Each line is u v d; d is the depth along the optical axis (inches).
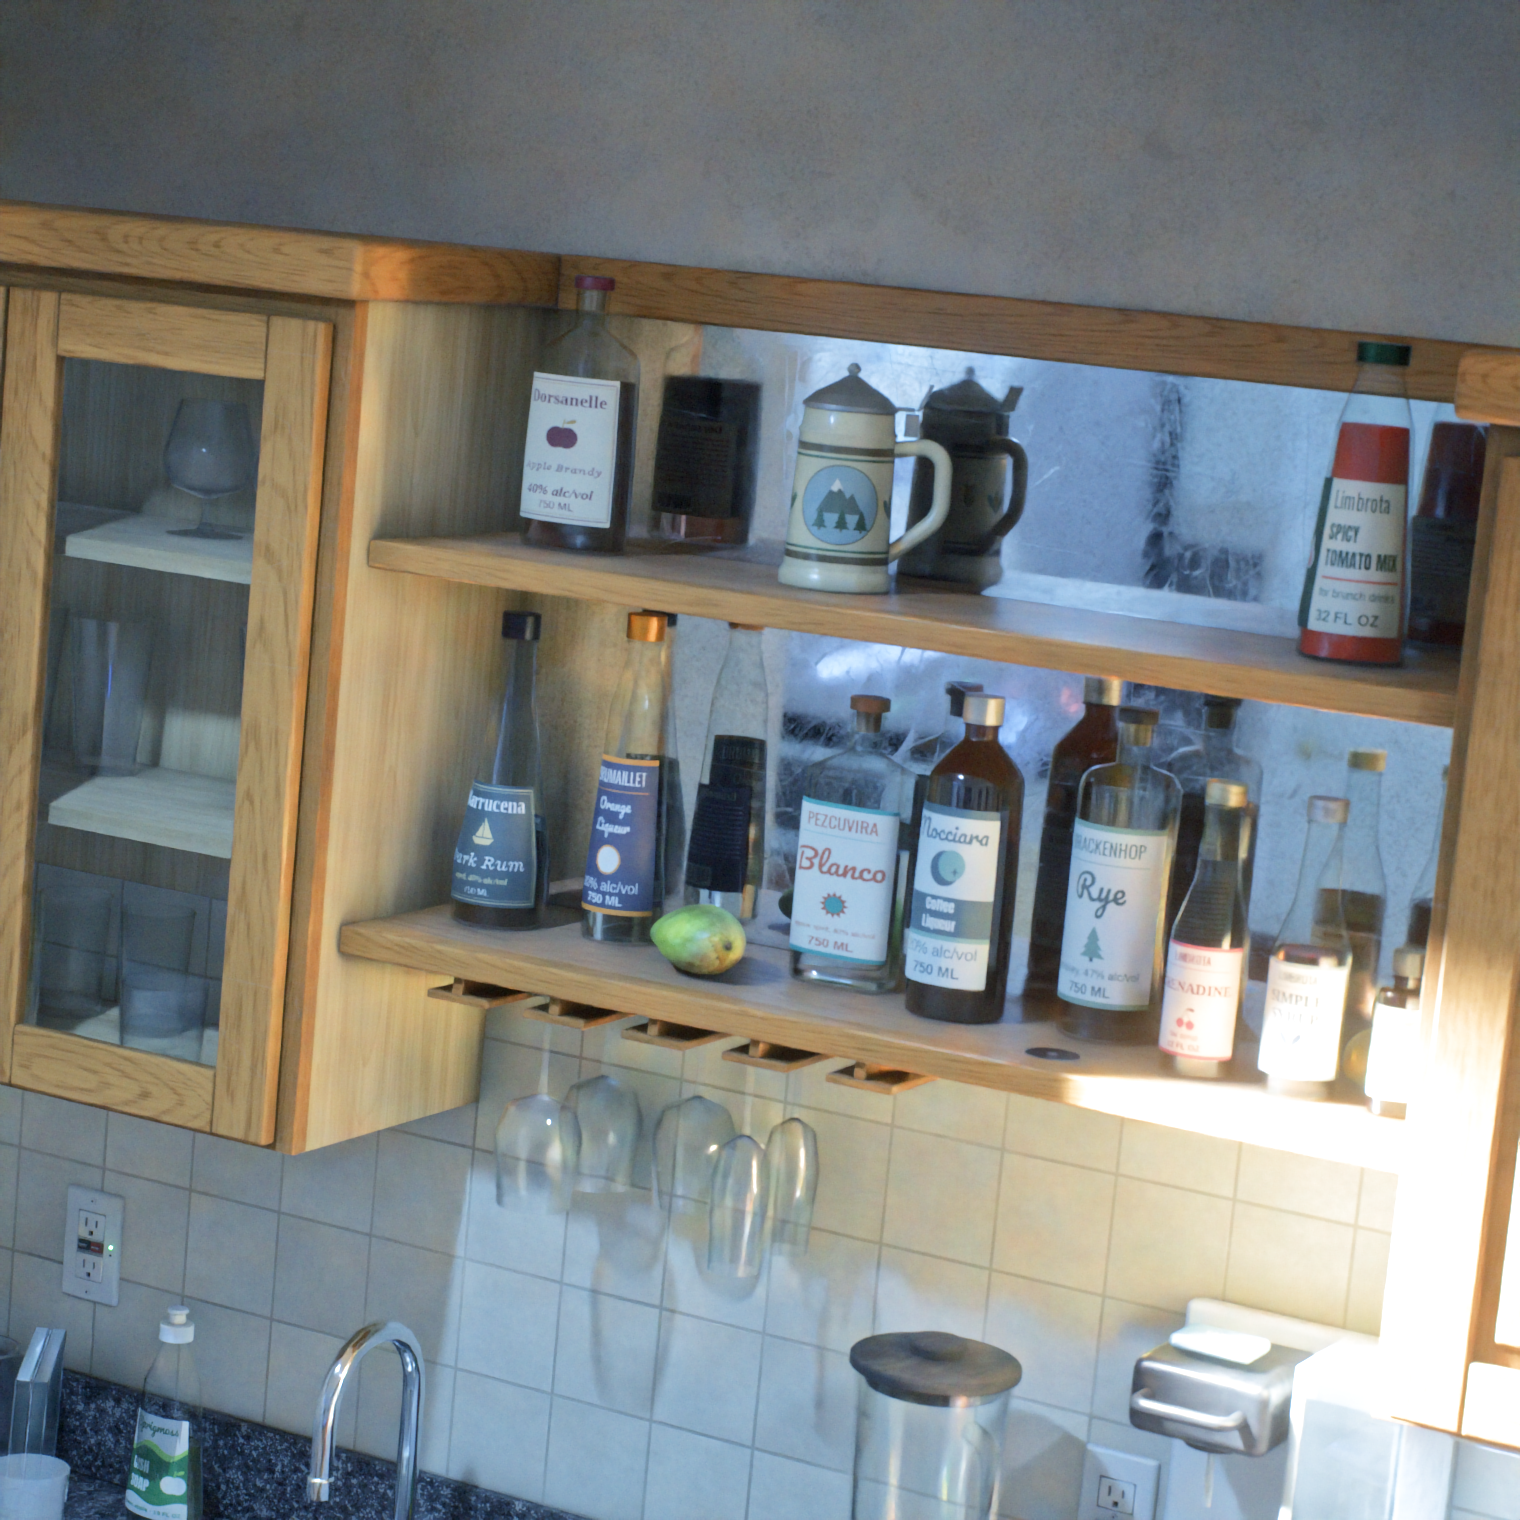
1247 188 121.99
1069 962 121.53
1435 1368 108.67
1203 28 122.26
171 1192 146.65
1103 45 124.01
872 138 128.43
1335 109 120.32
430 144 137.18
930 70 127.15
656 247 132.92
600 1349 137.54
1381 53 119.42
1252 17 121.42
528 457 129.59
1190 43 122.53
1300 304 121.45
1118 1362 127.38
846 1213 132.03
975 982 122.12
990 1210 129.26
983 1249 129.52
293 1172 143.68
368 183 138.64
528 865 130.77
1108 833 120.17
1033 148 125.55
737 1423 134.95
